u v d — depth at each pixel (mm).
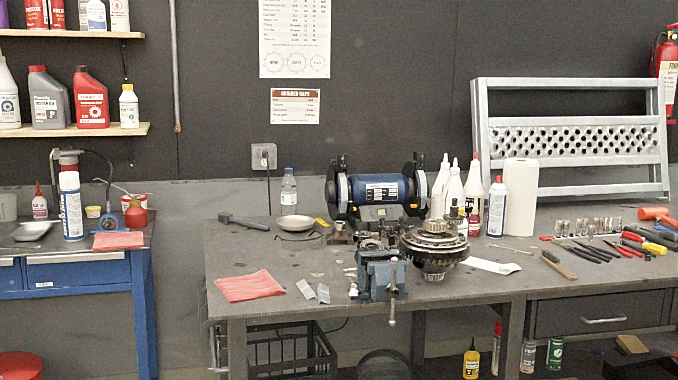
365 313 1722
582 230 2276
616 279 1868
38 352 2567
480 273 1896
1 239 2129
